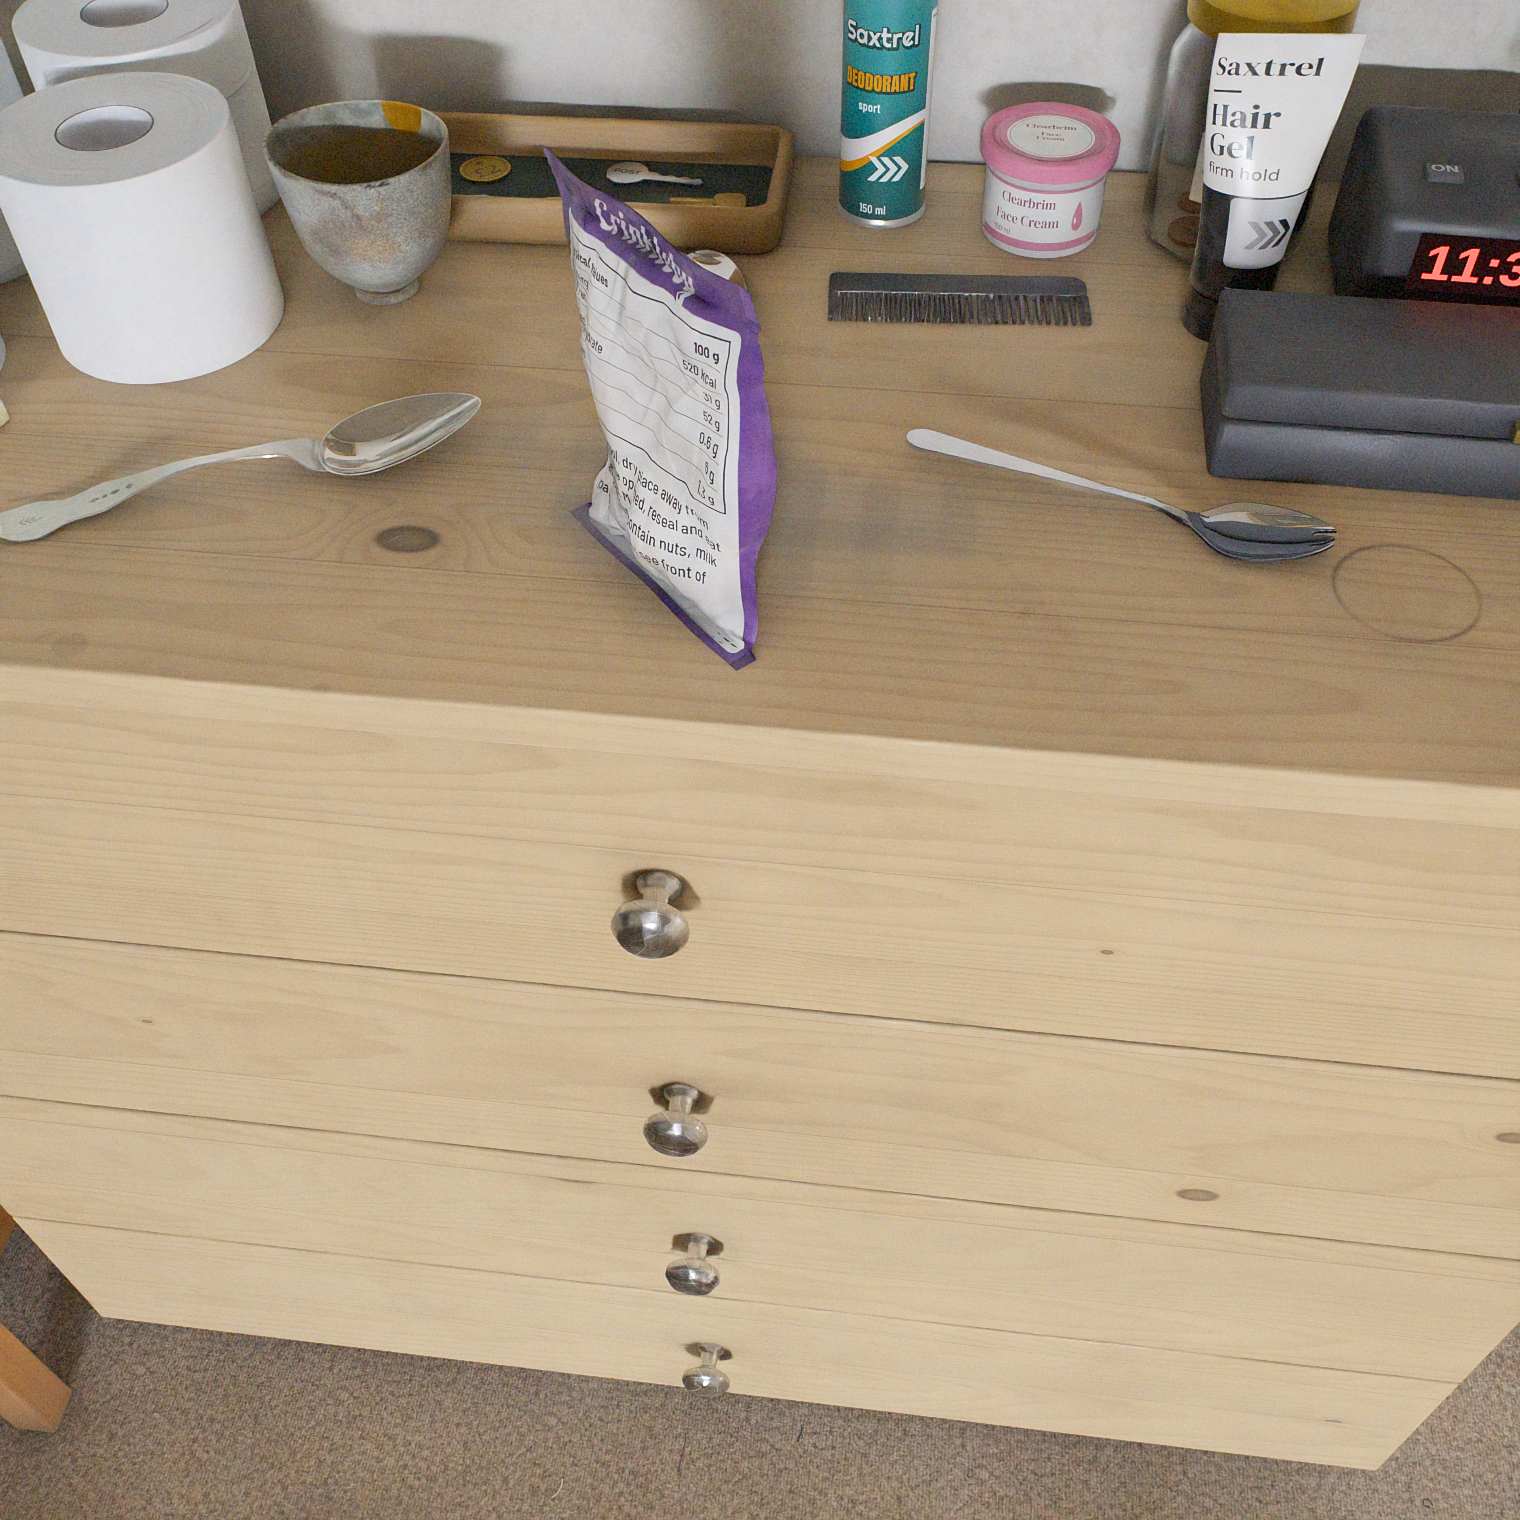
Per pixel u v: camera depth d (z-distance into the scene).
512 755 0.612
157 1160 0.958
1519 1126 0.733
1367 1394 1.009
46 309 0.712
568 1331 1.101
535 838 0.653
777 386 0.715
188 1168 0.962
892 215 0.802
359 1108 0.869
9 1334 1.116
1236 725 0.570
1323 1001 0.673
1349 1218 0.825
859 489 0.664
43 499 0.665
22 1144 0.965
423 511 0.657
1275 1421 1.066
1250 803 0.570
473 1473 1.171
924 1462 1.173
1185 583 0.622
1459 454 0.640
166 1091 0.882
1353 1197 0.806
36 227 0.665
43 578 0.631
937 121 0.841
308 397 0.713
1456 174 0.684
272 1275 1.087
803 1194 0.883
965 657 0.595
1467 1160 0.763
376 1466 1.175
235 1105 0.885
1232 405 0.638
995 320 0.745
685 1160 0.869
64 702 0.610
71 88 0.706
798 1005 0.729
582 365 0.728
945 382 0.716
